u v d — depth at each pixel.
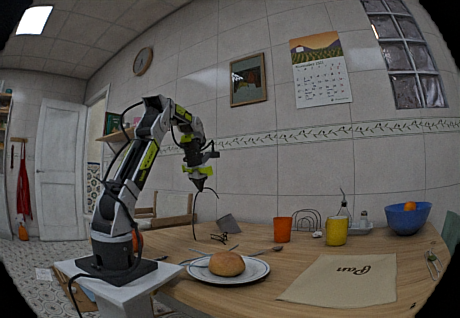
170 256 0.661
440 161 0.667
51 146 2.612
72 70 2.823
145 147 0.603
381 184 0.884
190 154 0.859
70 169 2.877
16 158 2.196
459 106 0.528
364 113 0.955
